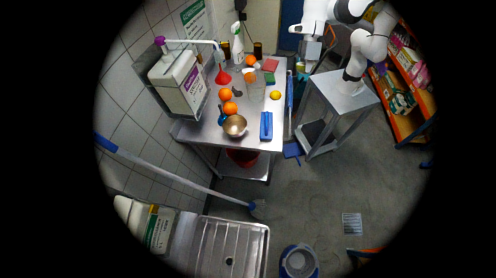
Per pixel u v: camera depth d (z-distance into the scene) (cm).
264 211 134.6
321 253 115.1
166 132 69.1
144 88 52.8
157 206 42.9
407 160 163.7
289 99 97.7
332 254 114.2
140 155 53.8
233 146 73.6
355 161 163.5
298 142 175.3
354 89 99.2
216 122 80.6
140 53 48.0
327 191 145.4
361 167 159.5
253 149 73.9
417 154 168.0
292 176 153.5
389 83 194.4
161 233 46.9
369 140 179.1
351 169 158.3
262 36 191.4
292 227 127.4
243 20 165.1
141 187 54.5
